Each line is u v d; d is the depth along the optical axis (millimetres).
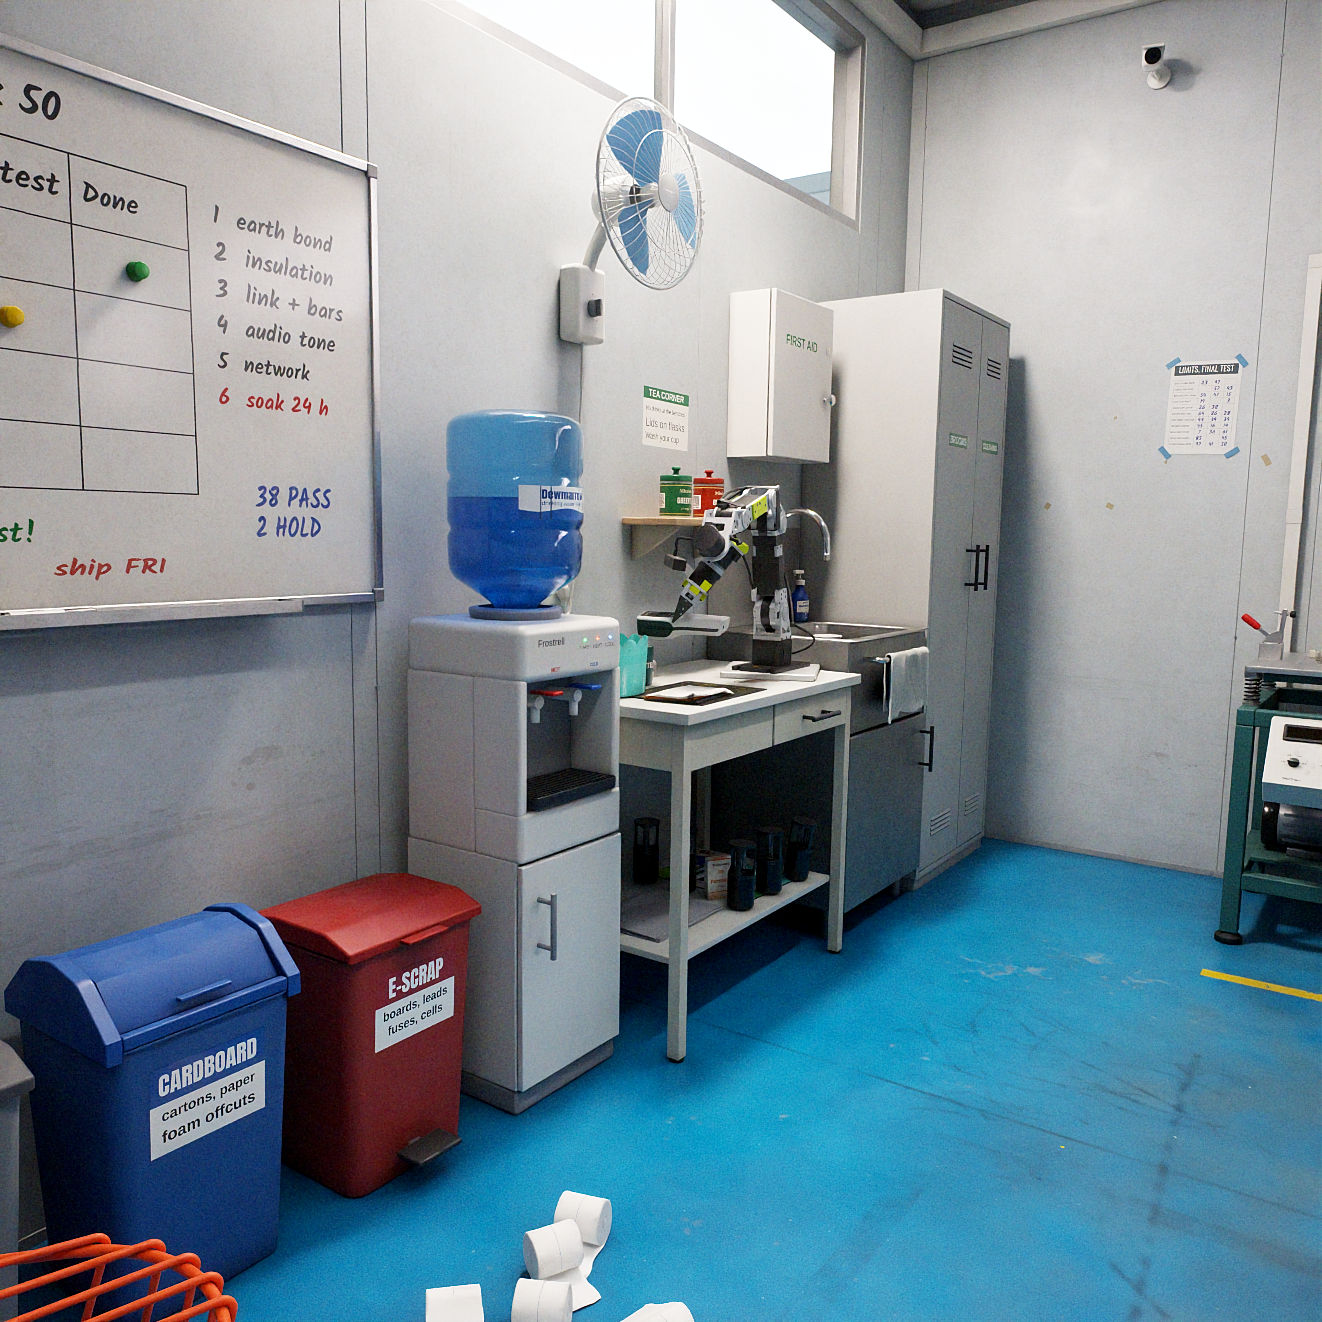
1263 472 3493
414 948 1876
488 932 2112
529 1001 2096
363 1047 1809
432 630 2123
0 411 1567
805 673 2750
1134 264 3652
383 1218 1801
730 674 2755
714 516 2541
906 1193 1892
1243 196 3454
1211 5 3455
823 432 3345
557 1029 2174
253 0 1849
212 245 1811
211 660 1888
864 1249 1742
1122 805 3834
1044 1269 1701
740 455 3158
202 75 1787
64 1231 1593
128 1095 1473
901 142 3981
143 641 1785
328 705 2098
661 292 2862
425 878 2067
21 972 1552
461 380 2310
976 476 3614
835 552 3524
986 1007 2640
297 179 1931
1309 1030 2543
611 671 2243
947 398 3348
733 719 2406
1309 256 3345
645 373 2834
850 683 2832
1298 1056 2415
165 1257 1038
